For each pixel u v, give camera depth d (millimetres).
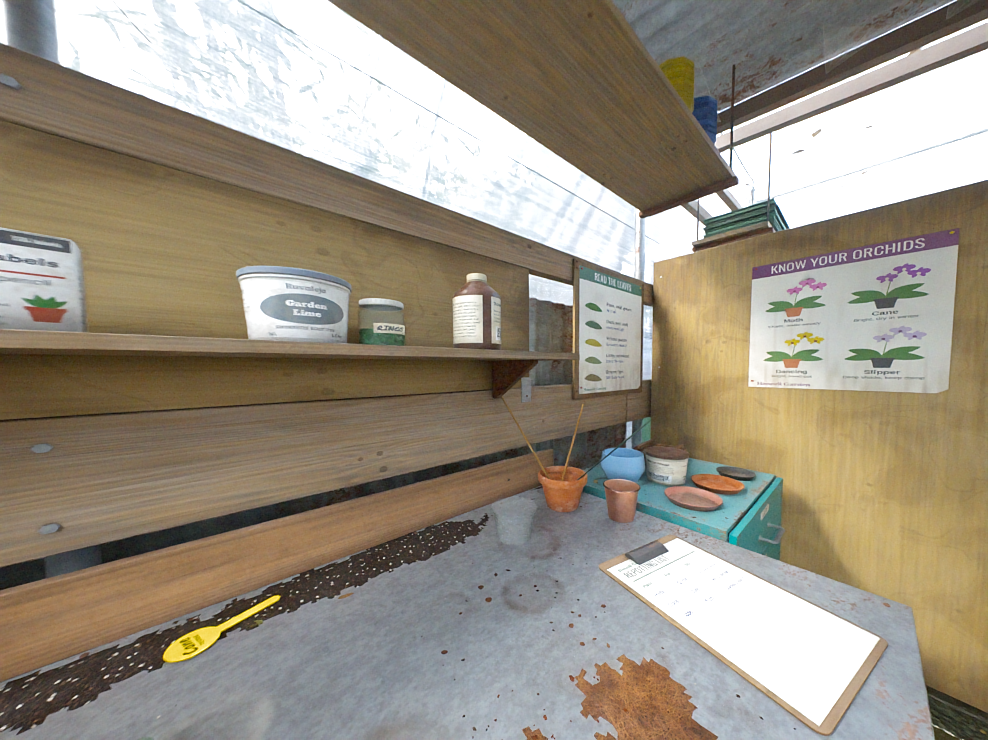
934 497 914
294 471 587
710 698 357
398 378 710
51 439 411
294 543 568
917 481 936
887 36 872
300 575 570
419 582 551
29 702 354
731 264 1256
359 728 329
